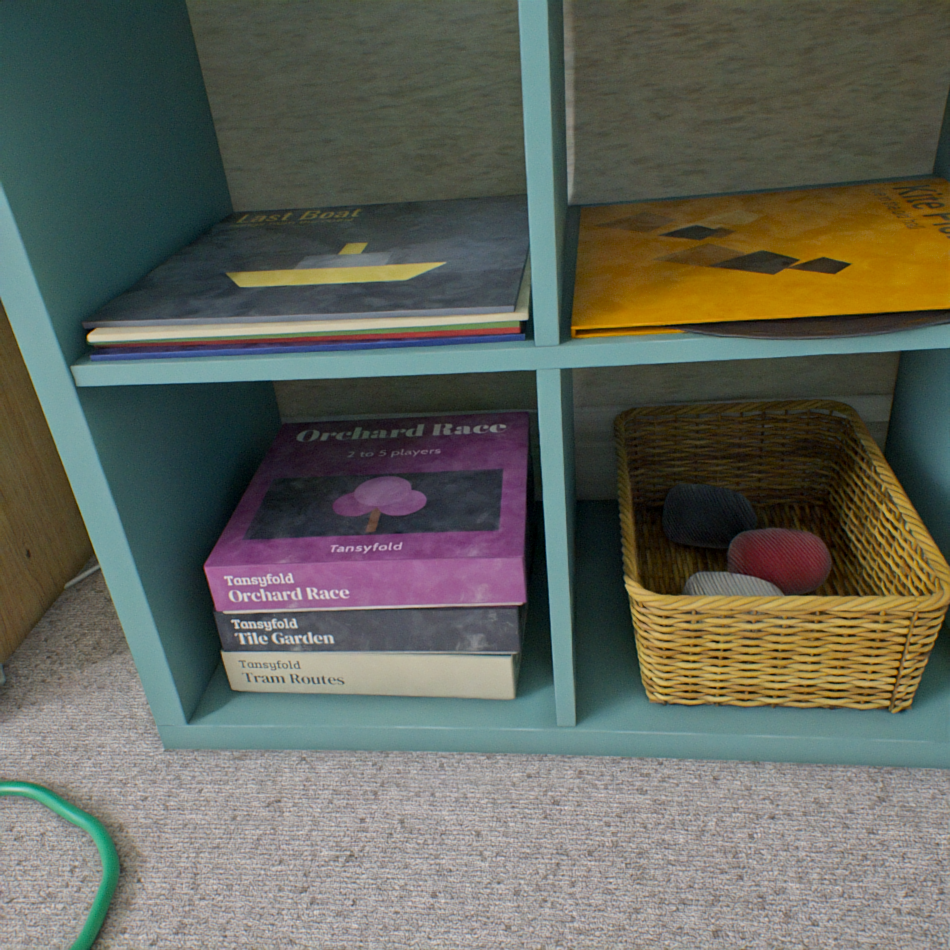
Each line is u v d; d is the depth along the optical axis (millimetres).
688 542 973
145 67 796
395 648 802
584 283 692
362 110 933
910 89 870
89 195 700
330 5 889
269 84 931
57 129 663
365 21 892
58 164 662
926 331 580
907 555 791
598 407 1063
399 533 782
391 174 961
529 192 565
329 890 711
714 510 950
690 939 650
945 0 835
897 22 845
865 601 700
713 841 716
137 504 755
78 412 680
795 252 700
